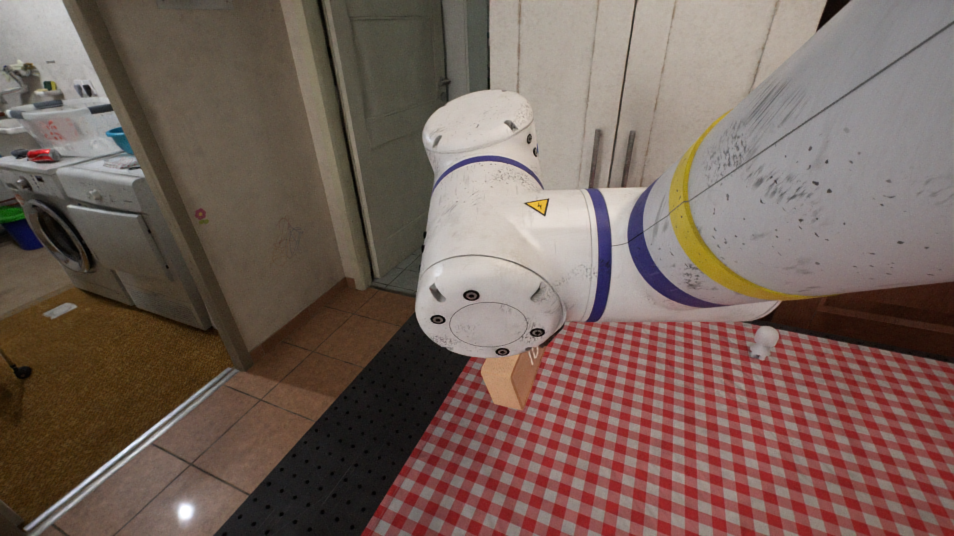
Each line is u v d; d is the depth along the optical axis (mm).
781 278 147
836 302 924
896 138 86
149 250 1894
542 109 969
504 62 943
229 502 1382
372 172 2293
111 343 2135
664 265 210
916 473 564
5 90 2792
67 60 2535
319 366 1928
